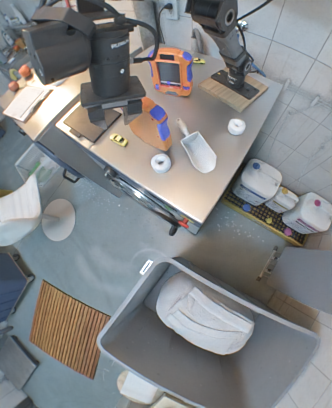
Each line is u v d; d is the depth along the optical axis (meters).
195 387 0.524
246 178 1.189
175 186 0.497
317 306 0.598
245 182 1.185
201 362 0.741
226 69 0.656
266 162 1.352
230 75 0.563
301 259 0.928
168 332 0.925
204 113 0.588
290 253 1.068
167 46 0.770
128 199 1.580
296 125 0.879
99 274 1.338
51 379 0.893
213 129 0.563
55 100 0.662
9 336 0.963
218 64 0.697
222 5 0.224
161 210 0.780
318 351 0.505
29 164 1.763
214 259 1.377
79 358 1.015
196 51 0.764
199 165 0.513
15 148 1.871
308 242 1.254
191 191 0.491
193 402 0.429
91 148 0.553
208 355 0.840
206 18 0.255
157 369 0.561
